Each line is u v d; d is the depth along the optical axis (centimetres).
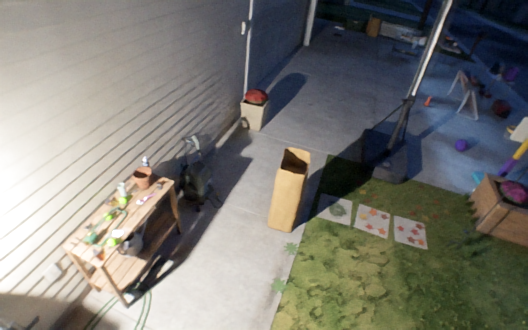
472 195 343.9
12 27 108.8
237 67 377.0
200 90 299.4
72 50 140.0
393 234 297.8
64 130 150.8
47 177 147.7
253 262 256.1
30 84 123.7
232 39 333.7
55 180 154.1
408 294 242.1
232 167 356.5
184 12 226.4
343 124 472.0
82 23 140.2
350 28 1129.0
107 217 186.6
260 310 221.1
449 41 851.6
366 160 366.8
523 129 314.2
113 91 180.6
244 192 324.9
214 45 296.9
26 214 139.7
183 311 212.6
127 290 218.7
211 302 221.7
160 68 222.1
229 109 397.1
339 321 218.6
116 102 186.9
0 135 116.7
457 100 645.1
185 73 261.2
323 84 598.8
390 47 969.5
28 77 121.4
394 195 347.6
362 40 988.3
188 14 232.6
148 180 212.2
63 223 168.1
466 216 329.6
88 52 150.3
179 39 233.7
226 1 287.8
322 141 424.1
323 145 416.1
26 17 112.7
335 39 939.8
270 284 240.2
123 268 209.6
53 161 149.5
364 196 340.8
